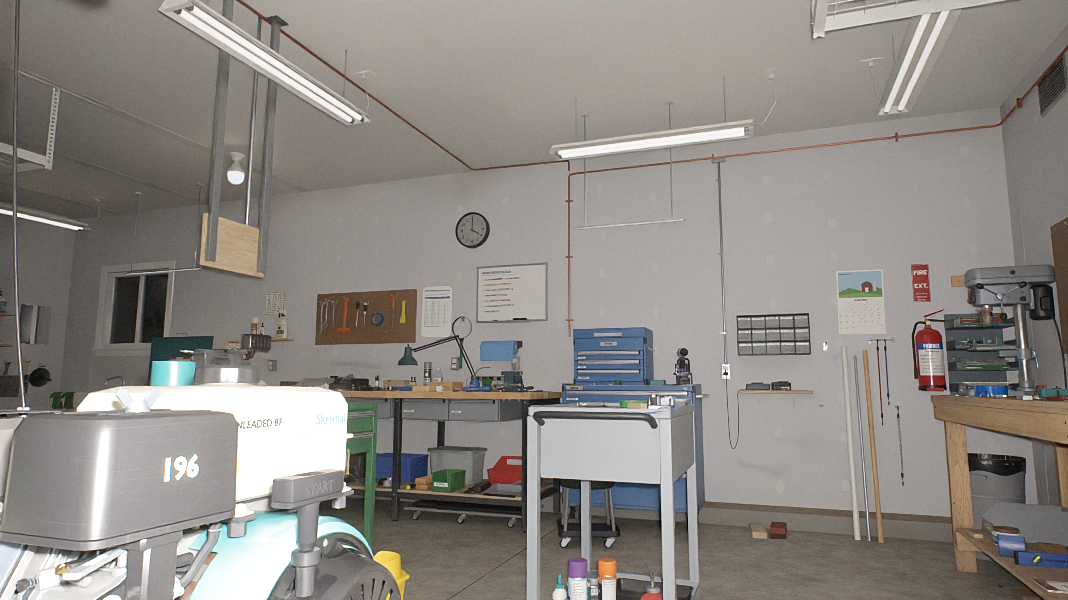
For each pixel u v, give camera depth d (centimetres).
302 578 51.0
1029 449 390.4
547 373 502.4
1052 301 324.8
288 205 612.7
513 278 521.3
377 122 447.6
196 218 651.9
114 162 530.5
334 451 67.9
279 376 591.5
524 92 400.9
